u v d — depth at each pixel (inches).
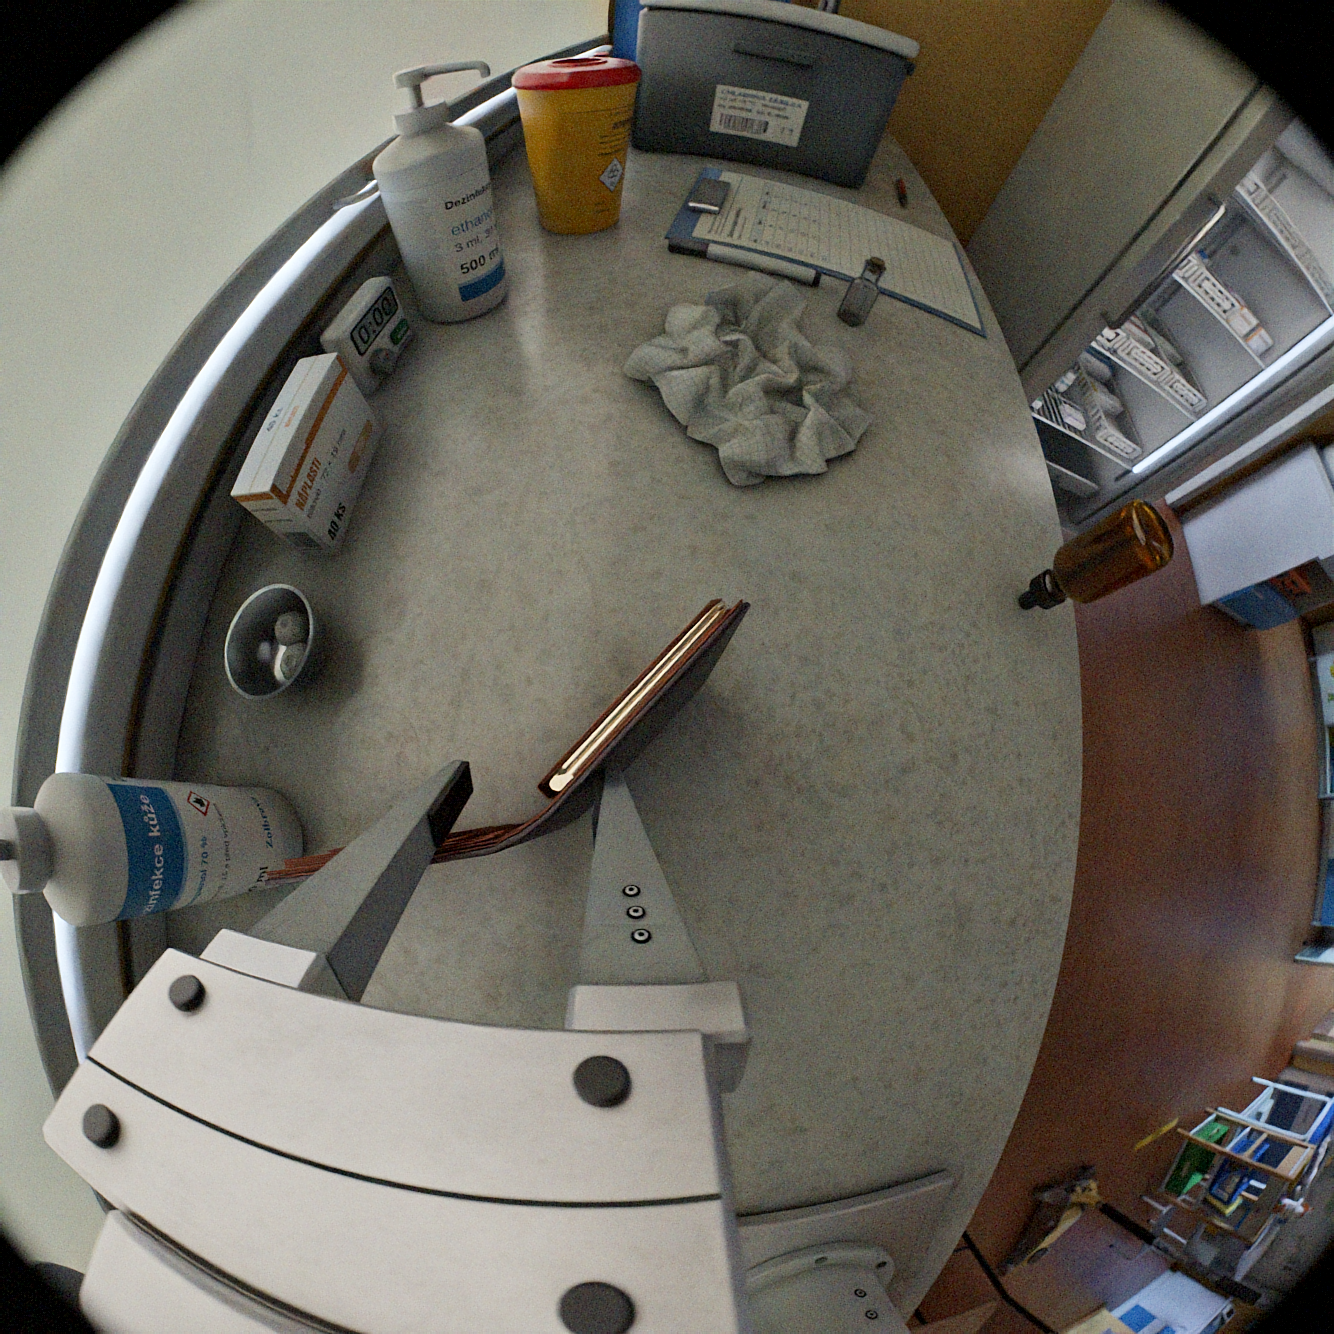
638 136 13.82
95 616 5.45
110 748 5.72
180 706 8.53
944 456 11.81
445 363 11.01
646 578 10.29
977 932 9.52
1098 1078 40.13
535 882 9.00
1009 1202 35.75
